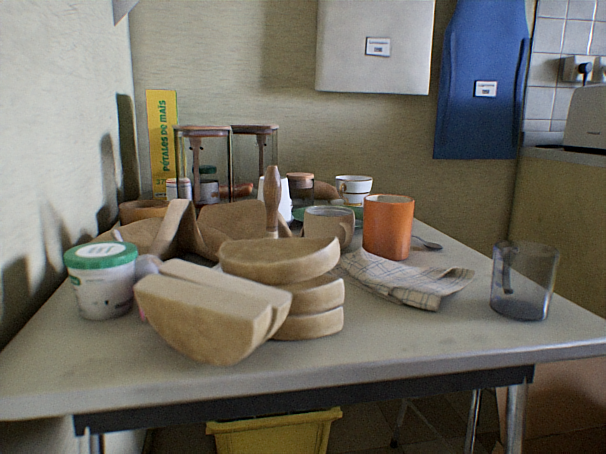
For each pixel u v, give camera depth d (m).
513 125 1.433
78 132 0.739
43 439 0.558
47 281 0.587
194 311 0.381
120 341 0.445
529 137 1.515
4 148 0.480
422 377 0.517
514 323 0.500
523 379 0.550
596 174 1.226
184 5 1.223
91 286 0.471
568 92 1.522
